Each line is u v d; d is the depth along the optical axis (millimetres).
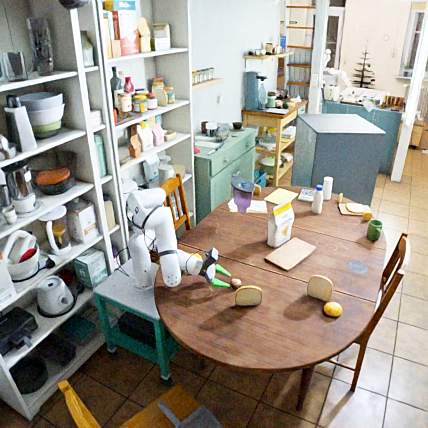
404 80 7268
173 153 2744
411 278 2836
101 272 2111
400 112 4305
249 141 3263
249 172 3444
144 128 2232
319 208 2199
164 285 1639
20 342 1684
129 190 2190
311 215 2204
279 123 3883
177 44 2324
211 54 3160
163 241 1536
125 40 1842
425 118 7377
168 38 2155
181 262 1553
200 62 3033
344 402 1904
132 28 1866
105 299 1885
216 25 3112
